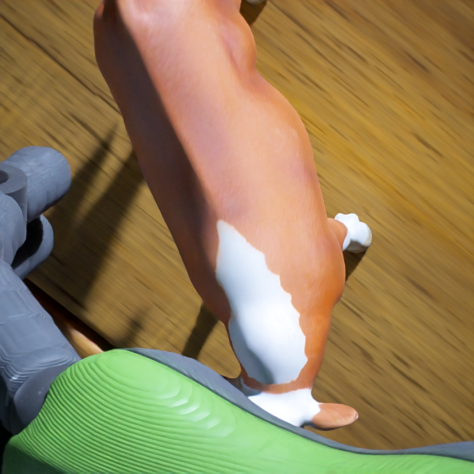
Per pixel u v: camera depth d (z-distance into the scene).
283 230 0.313
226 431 0.192
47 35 0.382
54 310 0.413
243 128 0.309
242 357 0.316
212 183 0.309
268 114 0.313
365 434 0.399
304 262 0.315
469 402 0.388
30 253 0.290
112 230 0.397
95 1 0.375
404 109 0.364
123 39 0.303
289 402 0.318
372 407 0.395
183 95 0.305
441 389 0.388
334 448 0.192
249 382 0.319
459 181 0.367
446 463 0.180
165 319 0.402
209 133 0.307
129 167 0.389
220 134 0.308
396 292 0.382
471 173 0.366
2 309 0.224
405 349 0.387
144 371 0.199
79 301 0.407
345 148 0.372
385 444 0.398
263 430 0.193
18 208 0.262
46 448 0.200
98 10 0.310
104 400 0.197
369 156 0.371
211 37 0.306
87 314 0.408
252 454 0.189
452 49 0.356
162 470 0.191
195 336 0.402
